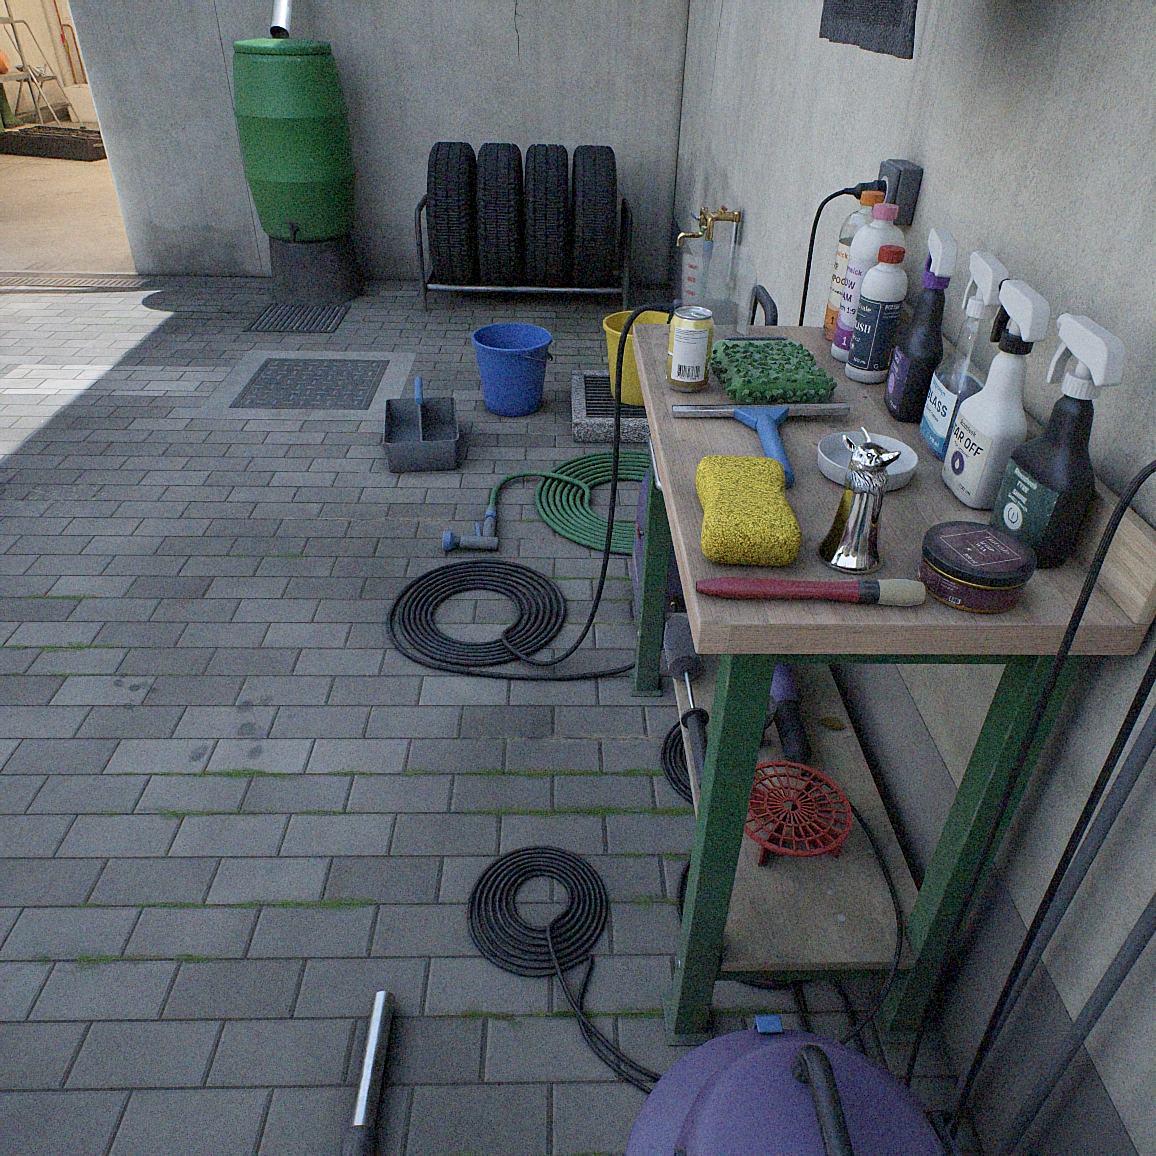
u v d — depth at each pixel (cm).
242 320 403.2
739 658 91.8
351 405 326.1
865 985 141.0
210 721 186.9
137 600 222.1
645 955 144.4
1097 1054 96.0
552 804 170.4
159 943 143.9
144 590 225.7
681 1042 132.2
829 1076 76.9
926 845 140.2
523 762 179.4
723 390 133.7
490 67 410.9
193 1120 121.9
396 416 308.4
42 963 140.5
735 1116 79.8
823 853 132.5
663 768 178.2
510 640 210.7
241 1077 126.8
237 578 231.3
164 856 158.1
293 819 165.8
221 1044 130.6
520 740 184.6
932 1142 78.8
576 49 407.8
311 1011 135.1
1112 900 93.6
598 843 163.0
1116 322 93.6
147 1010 134.6
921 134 144.0
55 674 197.9
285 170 386.3
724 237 312.3
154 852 158.8
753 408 123.1
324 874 155.8
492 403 320.4
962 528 91.5
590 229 391.2
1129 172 91.6
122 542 244.4
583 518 258.6
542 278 411.5
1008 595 85.7
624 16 401.0
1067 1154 101.4
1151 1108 87.4
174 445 295.2
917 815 143.7
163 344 374.7
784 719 156.9
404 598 223.9
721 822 106.2
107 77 409.0
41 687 194.3
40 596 222.4
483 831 164.6
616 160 434.8
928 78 141.4
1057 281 104.7
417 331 396.8
